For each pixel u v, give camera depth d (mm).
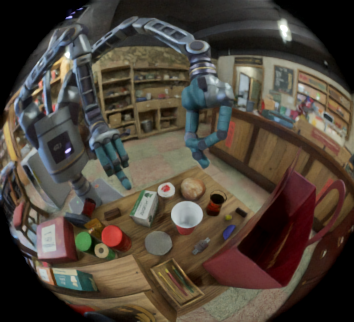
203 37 1497
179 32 226
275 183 1145
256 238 279
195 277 202
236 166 1682
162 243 286
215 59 2808
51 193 794
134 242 287
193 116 304
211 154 2057
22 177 782
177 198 443
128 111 2464
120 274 151
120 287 119
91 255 195
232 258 100
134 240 292
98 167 1722
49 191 762
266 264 118
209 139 276
